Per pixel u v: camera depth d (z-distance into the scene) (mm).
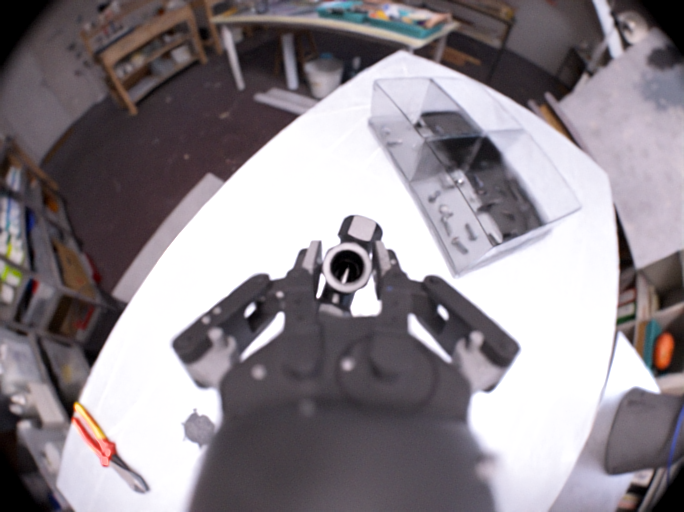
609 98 524
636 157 463
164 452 219
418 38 799
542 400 257
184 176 1379
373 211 363
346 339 85
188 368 77
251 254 333
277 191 374
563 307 311
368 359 76
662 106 264
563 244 356
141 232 1221
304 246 339
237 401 61
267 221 353
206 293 309
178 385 260
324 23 896
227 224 350
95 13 1012
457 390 64
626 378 286
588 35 1513
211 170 1393
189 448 228
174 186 1349
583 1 1047
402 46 889
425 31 748
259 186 377
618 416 246
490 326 86
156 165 1430
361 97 479
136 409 237
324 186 378
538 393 261
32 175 892
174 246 335
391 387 66
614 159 568
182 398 254
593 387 254
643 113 375
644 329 592
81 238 1200
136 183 1372
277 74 1834
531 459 221
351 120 444
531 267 336
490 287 323
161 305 300
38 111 1222
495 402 261
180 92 1837
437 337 110
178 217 1257
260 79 1834
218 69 1988
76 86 1624
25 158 869
